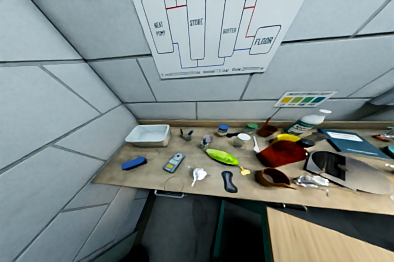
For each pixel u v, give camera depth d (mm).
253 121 535
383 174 331
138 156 464
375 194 289
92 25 267
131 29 267
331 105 421
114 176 390
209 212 858
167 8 229
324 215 795
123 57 331
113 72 378
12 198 223
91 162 383
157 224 817
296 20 229
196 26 250
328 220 770
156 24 253
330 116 476
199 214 851
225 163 404
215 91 411
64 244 315
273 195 303
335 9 211
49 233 282
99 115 407
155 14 238
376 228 721
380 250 224
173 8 228
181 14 235
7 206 218
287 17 225
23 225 239
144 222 785
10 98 216
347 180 313
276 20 230
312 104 423
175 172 386
